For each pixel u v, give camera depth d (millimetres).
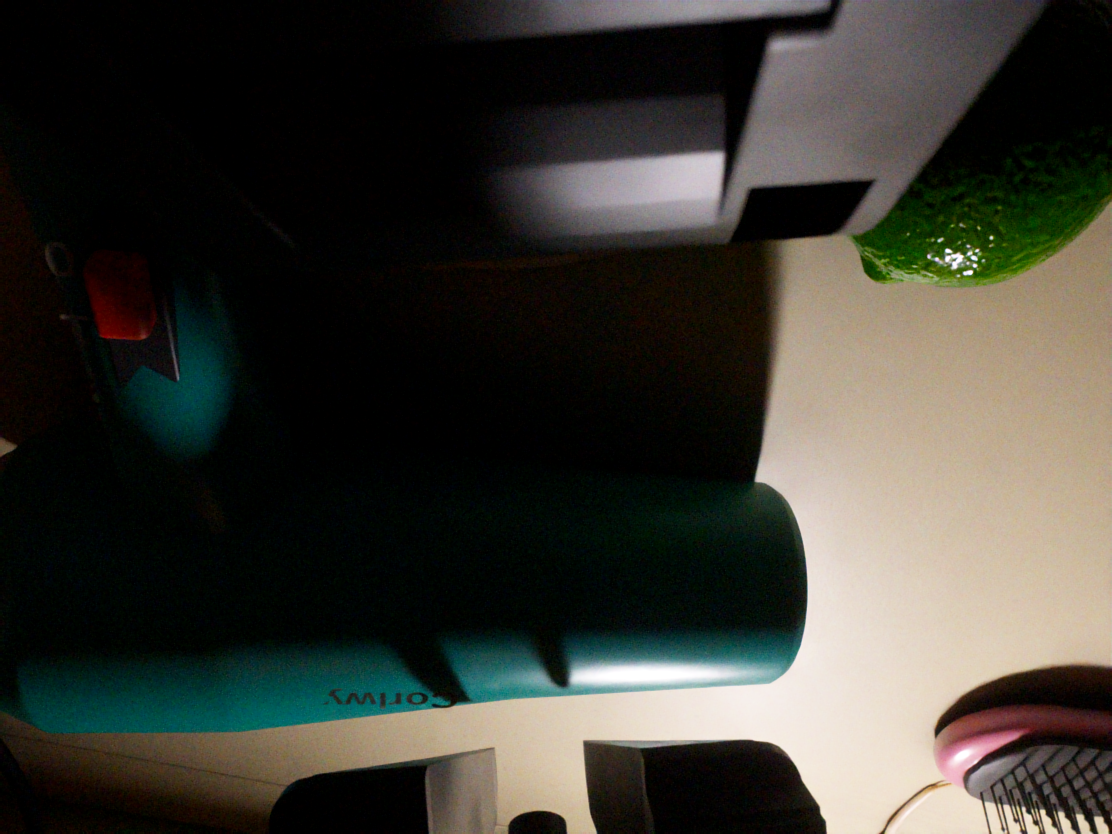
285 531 218
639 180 74
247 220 75
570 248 86
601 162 72
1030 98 153
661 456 277
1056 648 339
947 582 315
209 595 211
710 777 171
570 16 51
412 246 83
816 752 391
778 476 282
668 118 68
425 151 71
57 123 58
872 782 408
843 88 58
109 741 394
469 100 67
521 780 411
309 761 403
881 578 314
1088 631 332
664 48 64
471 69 66
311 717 233
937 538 300
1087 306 239
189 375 194
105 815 438
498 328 247
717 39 64
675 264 233
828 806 423
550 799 423
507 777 410
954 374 255
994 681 354
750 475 282
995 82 154
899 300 239
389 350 252
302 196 75
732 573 240
